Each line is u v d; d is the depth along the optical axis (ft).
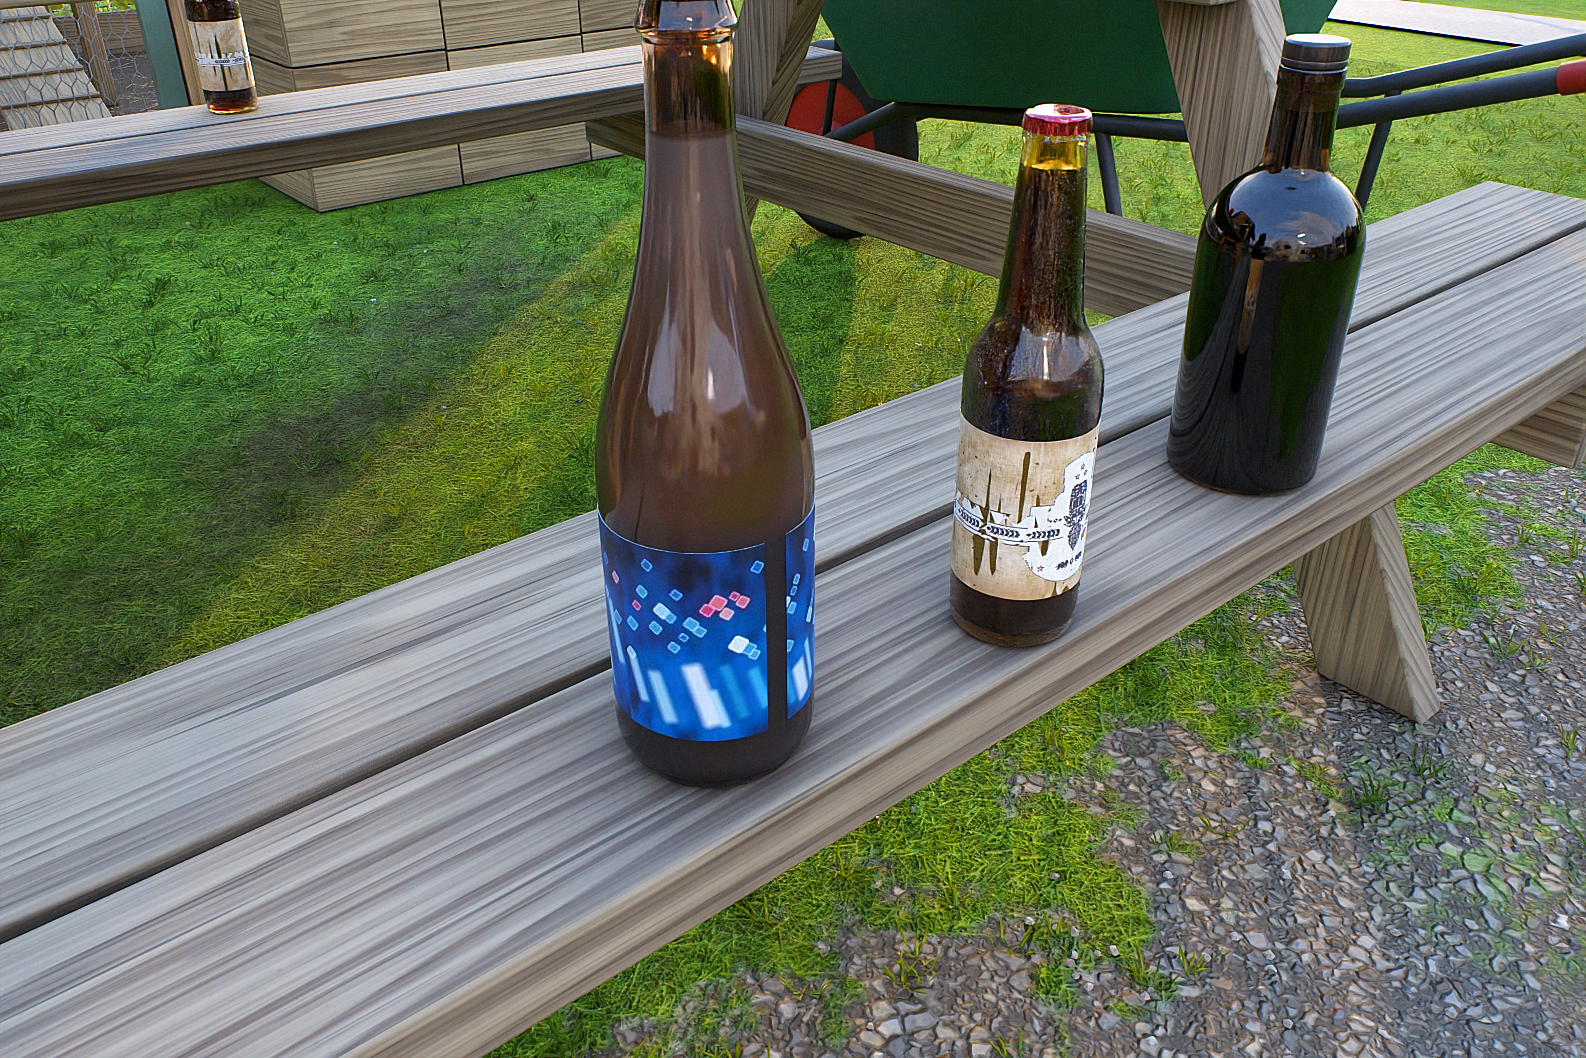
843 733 1.772
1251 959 3.307
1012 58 6.388
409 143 5.130
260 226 8.893
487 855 1.572
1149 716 4.173
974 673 1.892
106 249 8.430
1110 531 2.251
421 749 1.779
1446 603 4.744
